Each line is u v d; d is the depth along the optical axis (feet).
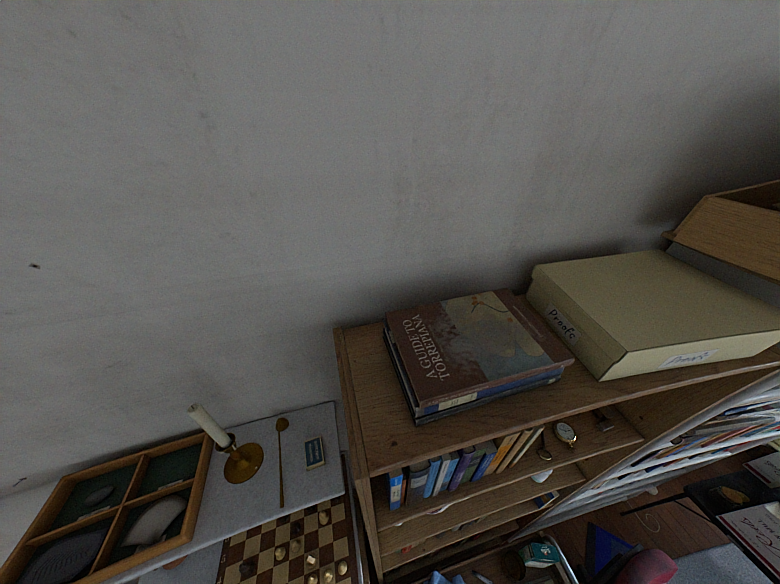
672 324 1.574
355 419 1.434
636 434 2.660
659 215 2.194
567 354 1.492
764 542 4.533
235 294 1.613
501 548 3.999
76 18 0.905
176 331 1.665
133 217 1.238
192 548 1.892
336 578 2.597
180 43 0.965
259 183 1.277
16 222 1.167
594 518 6.547
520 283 2.274
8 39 0.911
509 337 1.567
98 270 1.341
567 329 1.787
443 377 1.370
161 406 2.034
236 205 1.311
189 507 1.930
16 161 1.061
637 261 2.028
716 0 1.364
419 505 2.205
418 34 1.104
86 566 1.831
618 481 4.385
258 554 2.710
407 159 1.390
